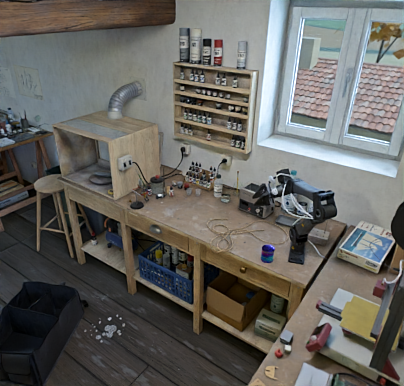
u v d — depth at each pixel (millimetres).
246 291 2491
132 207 2225
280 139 2336
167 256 2567
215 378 2107
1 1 1424
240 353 2257
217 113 2330
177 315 2521
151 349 2276
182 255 2598
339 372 1266
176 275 2346
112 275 2875
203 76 2239
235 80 2114
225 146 2312
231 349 2282
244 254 1843
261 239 1960
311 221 1647
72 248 3178
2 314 2225
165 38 2342
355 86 2002
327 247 1904
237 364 2189
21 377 2008
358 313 1356
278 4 1942
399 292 1047
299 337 1395
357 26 1858
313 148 2201
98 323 2452
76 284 2781
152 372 2135
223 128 2266
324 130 2207
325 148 2204
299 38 2080
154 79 2534
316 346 1247
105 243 2964
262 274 1825
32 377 2008
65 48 2961
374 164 1997
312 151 2157
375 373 1210
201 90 2332
